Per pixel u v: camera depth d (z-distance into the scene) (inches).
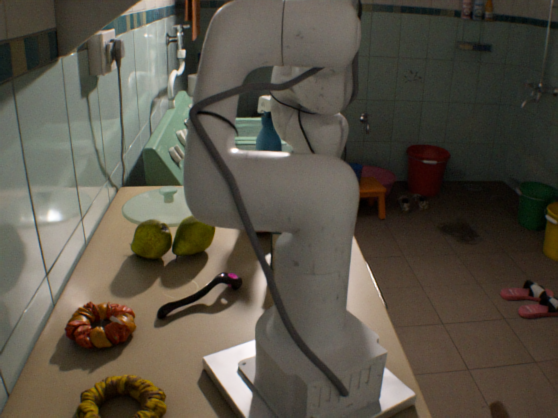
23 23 24.78
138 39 55.59
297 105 30.93
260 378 22.39
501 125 140.98
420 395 23.56
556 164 119.56
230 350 25.54
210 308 30.07
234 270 34.18
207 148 18.66
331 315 20.67
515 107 138.87
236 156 19.09
